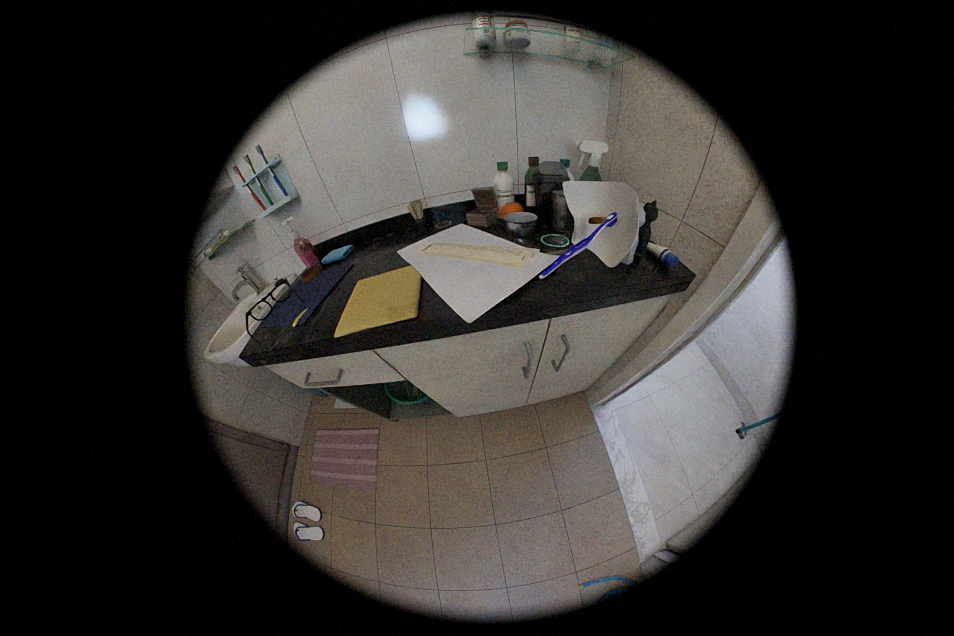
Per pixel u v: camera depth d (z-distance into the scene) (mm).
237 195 254
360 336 245
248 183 245
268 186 290
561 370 527
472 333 309
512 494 613
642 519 424
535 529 499
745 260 152
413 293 272
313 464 662
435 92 270
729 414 581
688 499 406
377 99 250
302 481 585
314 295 326
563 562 382
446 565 405
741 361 600
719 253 203
